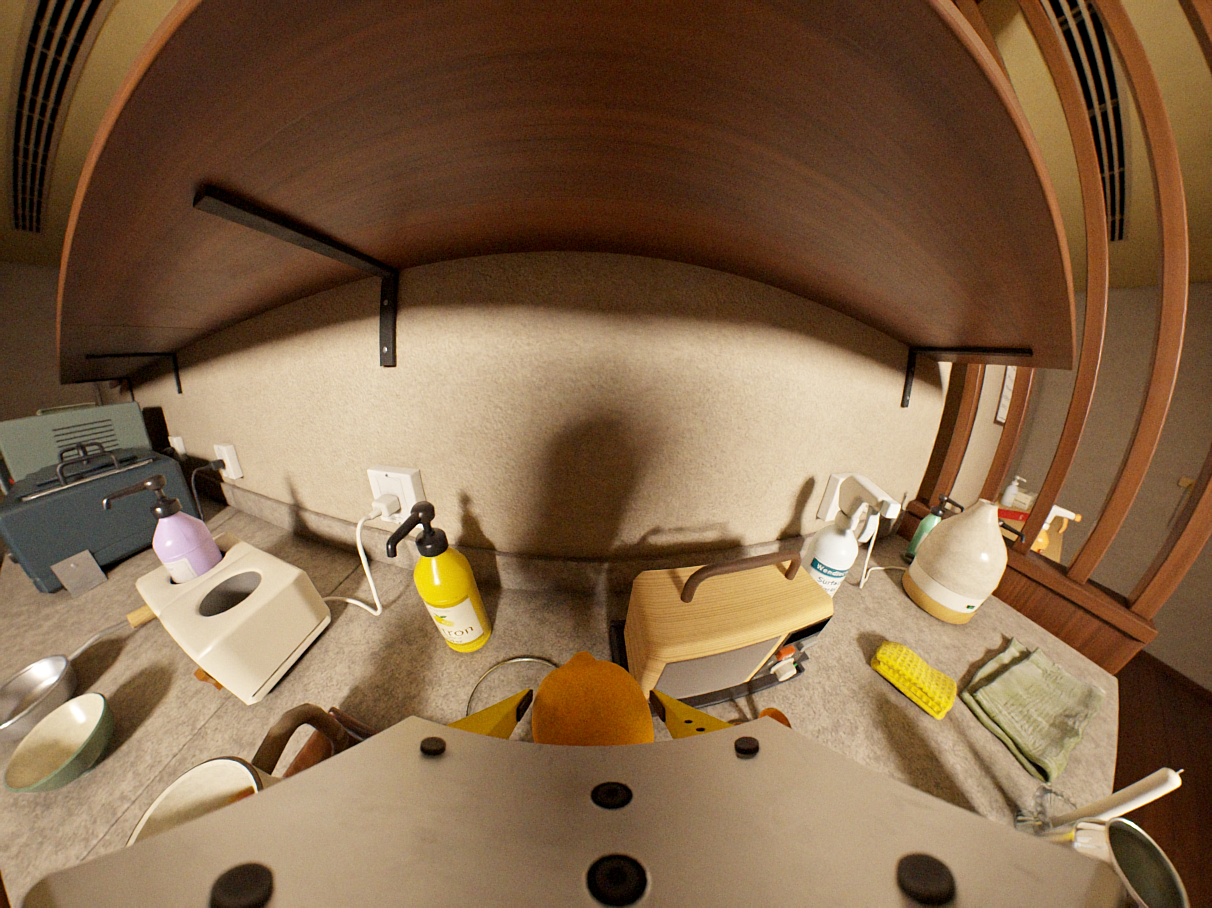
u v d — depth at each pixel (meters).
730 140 0.067
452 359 0.243
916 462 0.338
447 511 0.292
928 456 0.340
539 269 0.224
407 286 0.214
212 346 0.171
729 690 0.166
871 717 0.092
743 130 0.059
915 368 0.275
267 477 0.259
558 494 0.292
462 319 0.232
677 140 0.074
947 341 0.175
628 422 0.273
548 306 0.236
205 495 0.237
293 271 0.127
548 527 0.304
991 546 0.111
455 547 0.298
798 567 0.175
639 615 0.177
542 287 0.230
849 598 0.250
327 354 0.221
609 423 0.273
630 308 0.241
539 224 0.164
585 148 0.084
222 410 0.210
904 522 0.376
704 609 0.164
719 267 0.220
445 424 0.262
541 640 0.239
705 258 0.206
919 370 0.277
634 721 0.082
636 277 0.232
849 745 0.079
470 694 0.155
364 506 0.285
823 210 0.092
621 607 0.301
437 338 0.235
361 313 0.214
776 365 0.264
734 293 0.240
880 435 0.306
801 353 0.261
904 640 0.150
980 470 0.416
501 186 0.111
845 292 0.185
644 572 0.214
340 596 0.211
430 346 0.237
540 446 0.275
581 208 0.143
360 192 0.079
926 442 0.327
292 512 0.268
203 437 0.214
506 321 0.237
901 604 0.202
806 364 0.265
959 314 0.111
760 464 0.299
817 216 0.099
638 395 0.266
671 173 0.099
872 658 0.148
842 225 0.097
